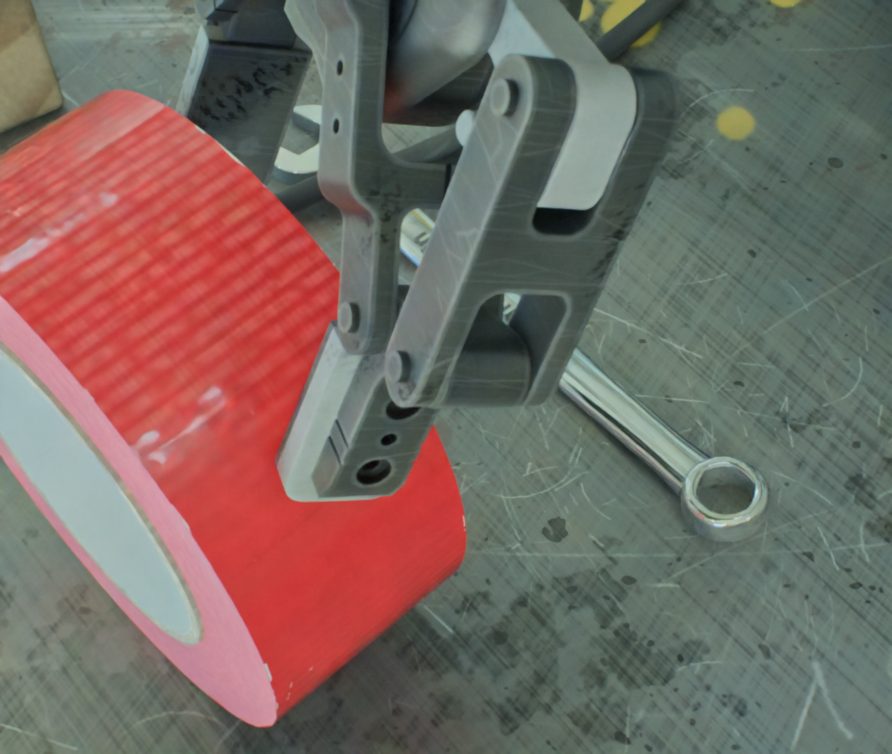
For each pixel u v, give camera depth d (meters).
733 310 0.451
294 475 0.299
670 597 0.401
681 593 0.402
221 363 0.303
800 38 0.511
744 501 0.416
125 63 0.523
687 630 0.396
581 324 0.258
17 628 0.408
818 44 0.508
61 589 0.414
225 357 0.304
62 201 0.316
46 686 0.398
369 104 0.264
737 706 0.384
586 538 0.412
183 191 0.315
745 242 0.465
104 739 0.389
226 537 0.303
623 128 0.235
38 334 0.298
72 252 0.307
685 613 0.399
